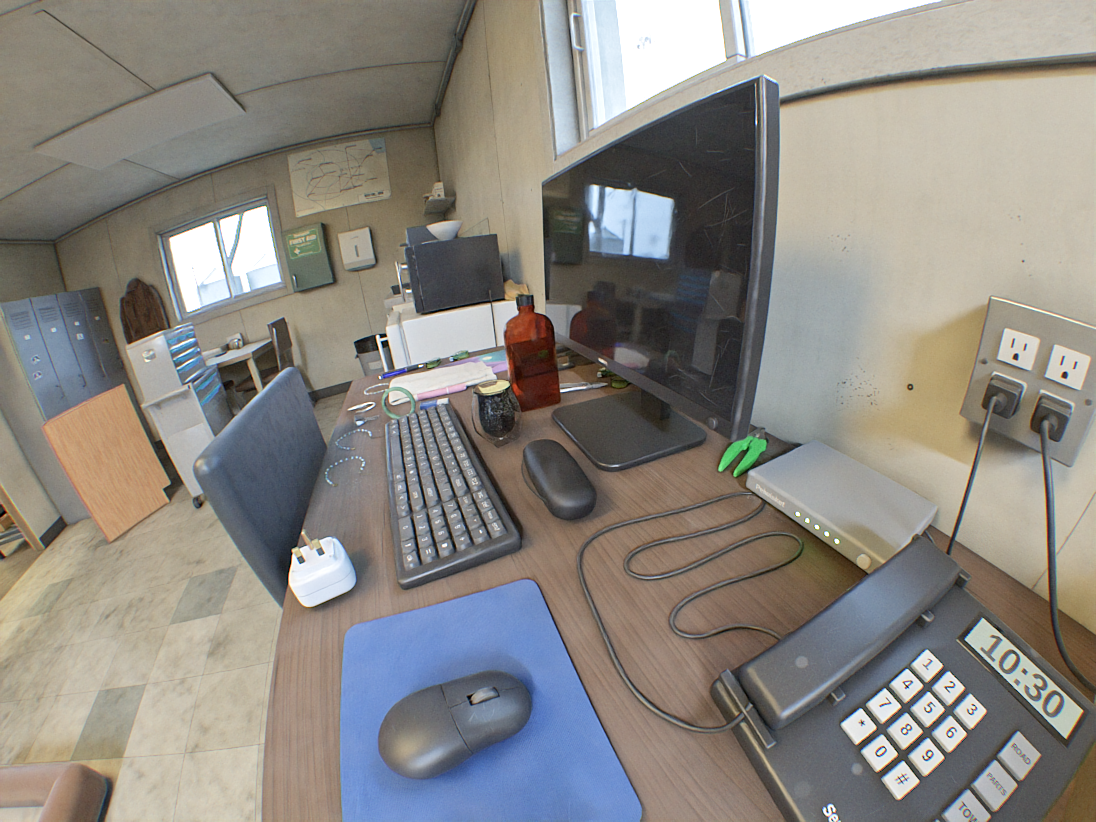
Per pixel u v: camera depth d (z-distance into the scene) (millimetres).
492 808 167
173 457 1571
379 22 1107
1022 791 70
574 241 555
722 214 275
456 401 786
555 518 427
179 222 2050
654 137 321
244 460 355
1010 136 143
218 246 2385
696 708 221
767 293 272
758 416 577
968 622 166
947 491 309
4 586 849
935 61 159
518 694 222
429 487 463
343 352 3258
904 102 215
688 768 184
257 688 825
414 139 2699
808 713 175
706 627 280
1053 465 191
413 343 1312
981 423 231
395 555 367
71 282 1637
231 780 550
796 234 412
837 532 310
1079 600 159
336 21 990
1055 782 61
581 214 512
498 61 1073
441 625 298
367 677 249
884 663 177
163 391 1451
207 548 1407
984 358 216
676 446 524
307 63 1243
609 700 235
